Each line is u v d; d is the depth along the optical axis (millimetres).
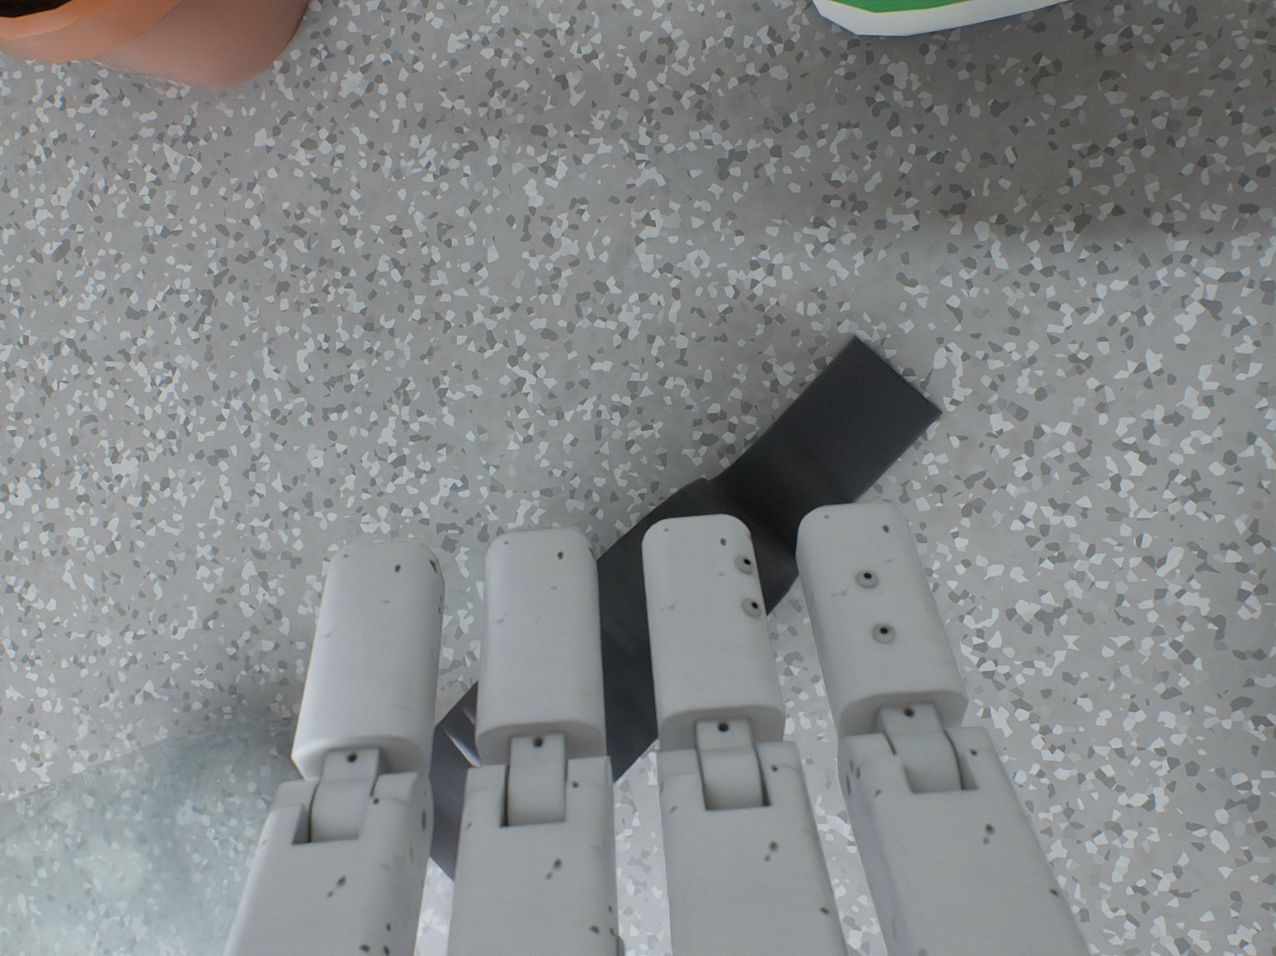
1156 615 204
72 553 258
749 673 107
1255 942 202
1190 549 203
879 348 215
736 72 220
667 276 224
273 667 246
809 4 217
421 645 114
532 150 230
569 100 228
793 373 219
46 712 260
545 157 230
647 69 224
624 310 226
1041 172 208
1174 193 202
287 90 243
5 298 261
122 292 253
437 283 236
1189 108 202
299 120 242
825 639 113
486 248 233
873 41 214
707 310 223
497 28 232
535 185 230
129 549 254
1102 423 206
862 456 215
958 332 212
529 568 119
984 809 93
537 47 230
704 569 118
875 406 214
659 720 107
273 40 236
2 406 261
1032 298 208
